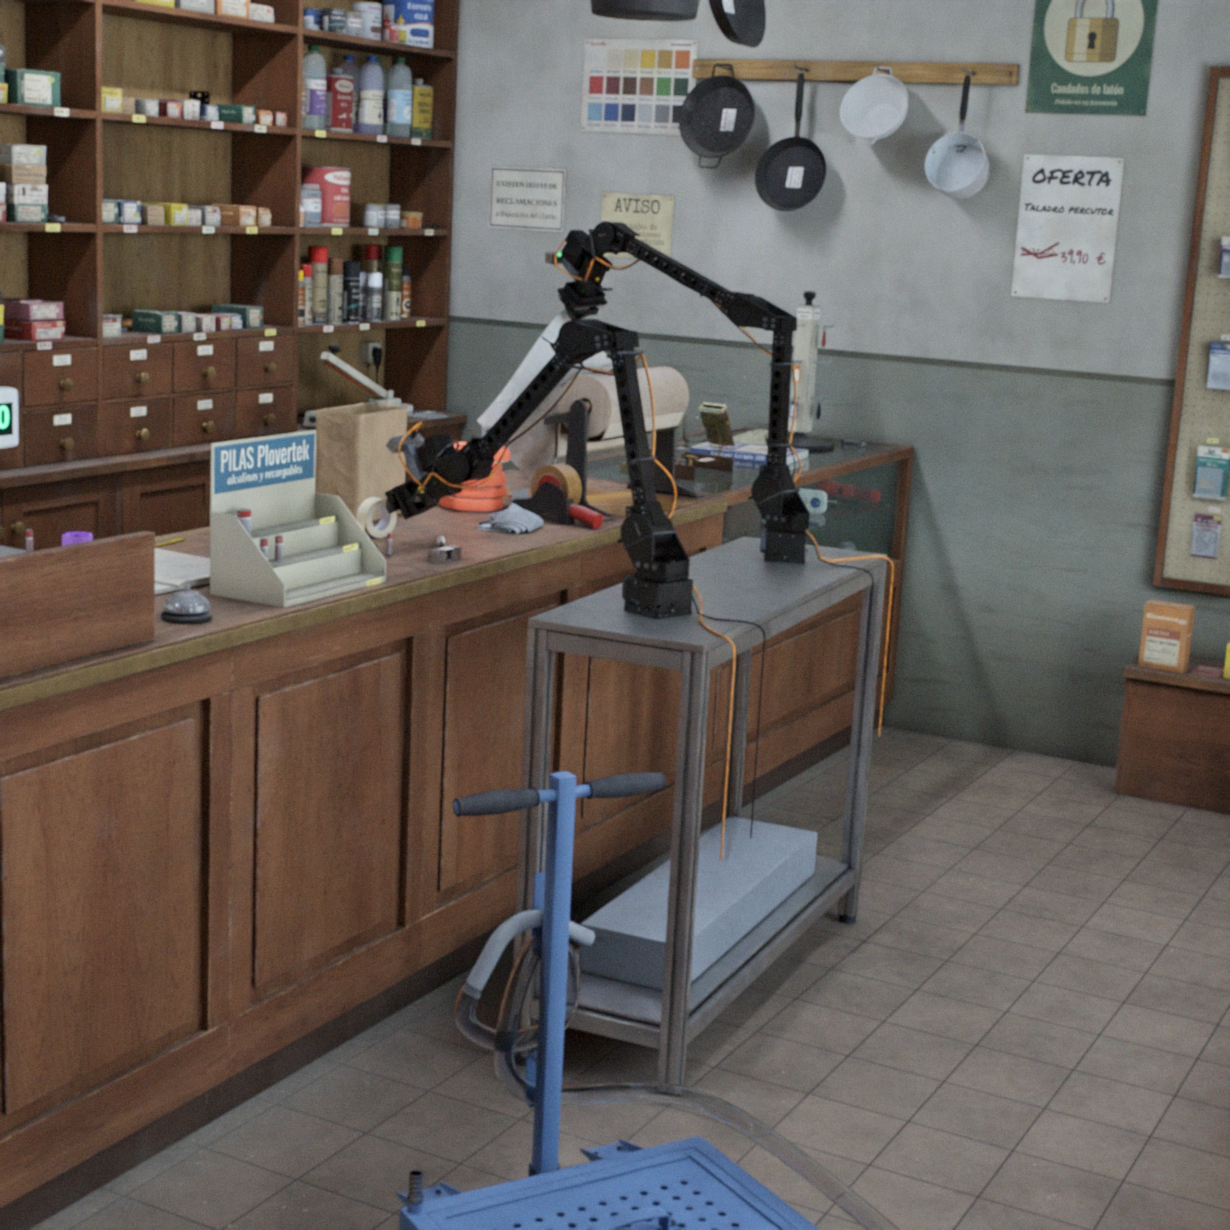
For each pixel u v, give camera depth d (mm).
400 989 3971
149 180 5827
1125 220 5721
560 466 4398
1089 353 5836
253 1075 3565
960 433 6068
